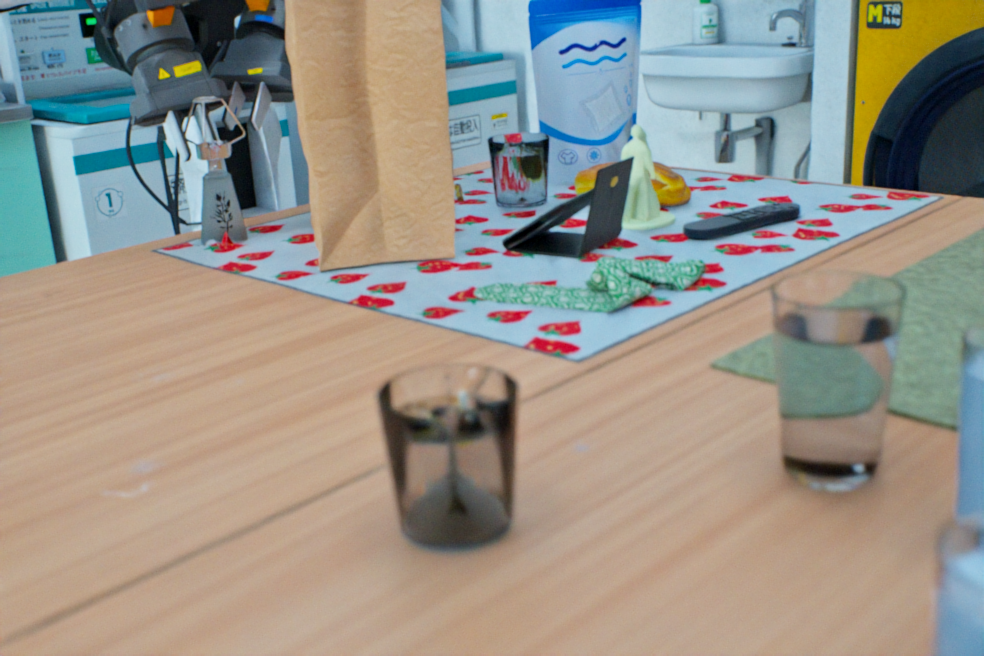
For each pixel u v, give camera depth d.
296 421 0.856
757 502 0.696
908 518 0.667
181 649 0.578
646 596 0.602
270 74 1.455
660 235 1.332
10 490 0.767
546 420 0.833
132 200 2.509
